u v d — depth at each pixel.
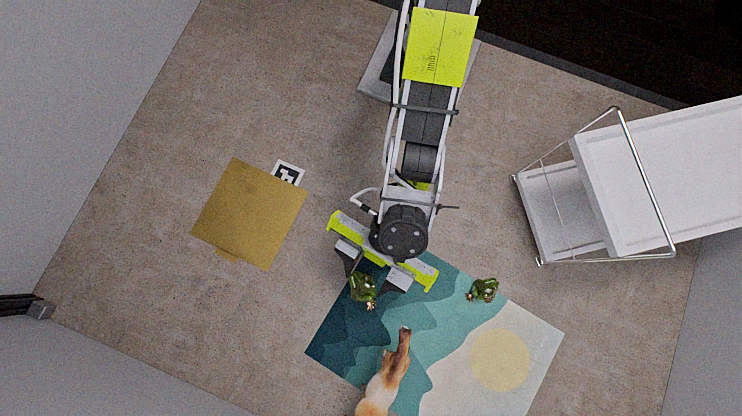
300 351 0.722
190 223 0.771
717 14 1.879
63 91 0.644
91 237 0.764
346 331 0.729
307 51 0.850
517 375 0.715
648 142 0.560
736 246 0.686
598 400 0.707
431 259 0.758
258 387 0.709
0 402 0.464
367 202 0.781
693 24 1.883
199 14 0.868
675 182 0.548
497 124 0.817
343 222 0.577
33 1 0.548
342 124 0.815
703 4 1.906
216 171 0.793
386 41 0.836
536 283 0.750
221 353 0.721
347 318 0.734
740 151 0.558
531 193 0.759
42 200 0.685
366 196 0.784
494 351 0.723
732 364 0.611
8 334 0.620
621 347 0.726
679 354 0.713
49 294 0.741
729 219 0.527
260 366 0.716
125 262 0.754
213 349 0.722
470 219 0.775
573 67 0.848
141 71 0.788
